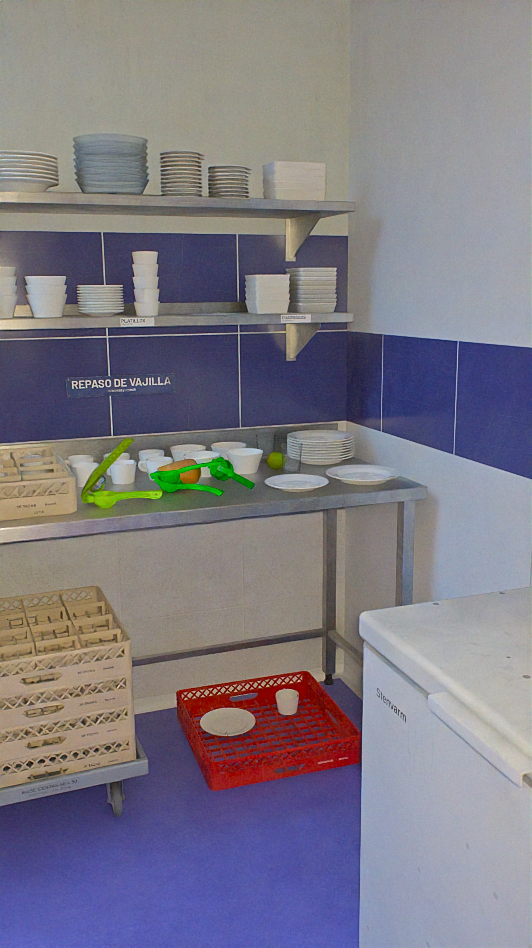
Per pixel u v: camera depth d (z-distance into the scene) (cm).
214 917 202.2
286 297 270.4
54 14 250.1
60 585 284.8
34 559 280.1
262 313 269.7
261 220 283.9
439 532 254.2
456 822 137.6
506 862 124.9
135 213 262.1
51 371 270.0
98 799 249.8
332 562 310.6
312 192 264.9
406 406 266.8
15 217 257.3
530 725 121.7
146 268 254.3
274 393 297.8
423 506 261.9
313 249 292.3
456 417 240.2
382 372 280.0
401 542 254.2
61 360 270.4
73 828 236.4
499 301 216.8
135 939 195.5
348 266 297.4
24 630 246.0
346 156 289.8
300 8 274.5
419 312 254.6
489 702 128.6
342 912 203.4
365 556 303.8
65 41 252.5
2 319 233.6
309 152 285.0
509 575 222.5
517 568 219.0
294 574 314.8
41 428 272.5
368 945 175.6
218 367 288.9
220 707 302.5
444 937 144.6
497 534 226.1
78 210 251.0
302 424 303.9
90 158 261.4
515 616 162.4
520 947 123.3
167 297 278.1
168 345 281.4
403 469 272.0
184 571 299.4
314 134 284.4
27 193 229.3
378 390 283.8
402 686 151.6
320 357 301.2
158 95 264.7
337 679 325.7
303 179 263.1
